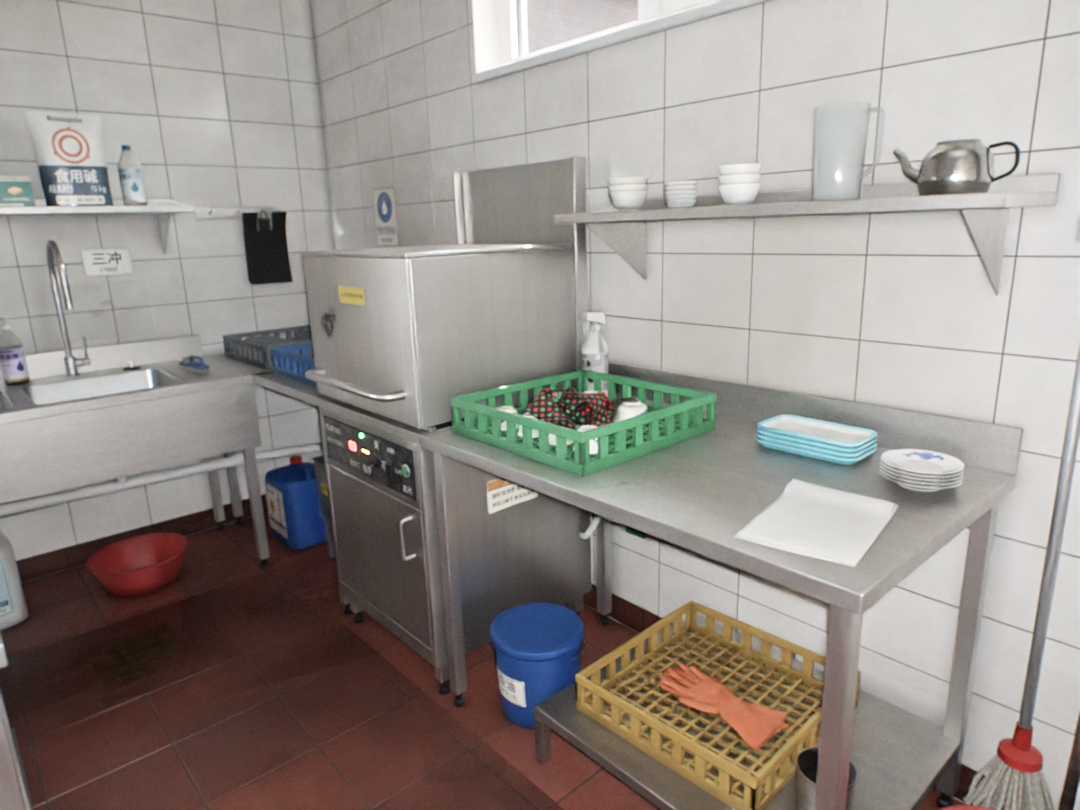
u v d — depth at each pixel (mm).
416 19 2762
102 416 2503
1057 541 1370
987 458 1517
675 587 2294
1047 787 1490
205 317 3287
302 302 3581
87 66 2834
